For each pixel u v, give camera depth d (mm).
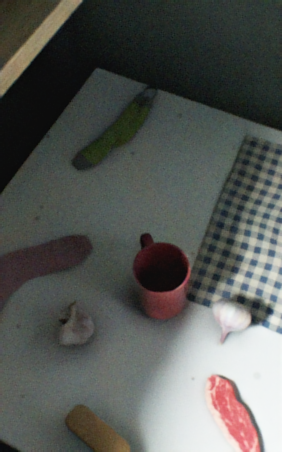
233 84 1161
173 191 961
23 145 1321
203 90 1217
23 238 923
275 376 790
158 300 777
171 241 910
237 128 1029
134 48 1214
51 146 1023
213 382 778
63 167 997
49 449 751
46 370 807
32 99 1277
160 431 757
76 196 963
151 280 870
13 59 511
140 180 976
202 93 1226
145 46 1194
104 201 956
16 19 536
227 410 758
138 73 1273
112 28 1198
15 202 961
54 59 1108
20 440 758
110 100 1077
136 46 1207
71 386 793
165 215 937
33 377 802
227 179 970
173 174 980
